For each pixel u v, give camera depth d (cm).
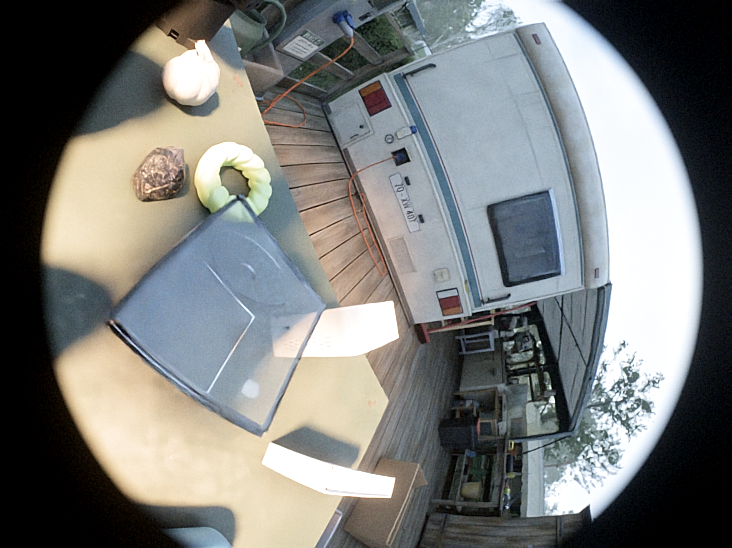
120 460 5.9
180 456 9.0
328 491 11.0
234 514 9.9
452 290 202.8
